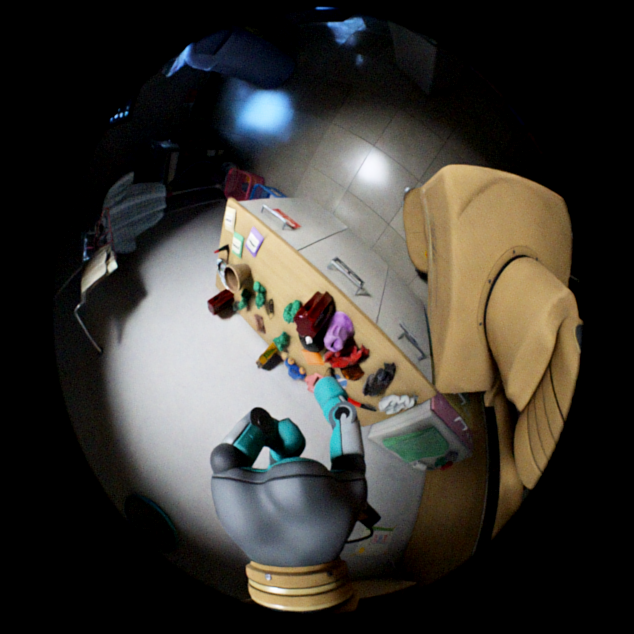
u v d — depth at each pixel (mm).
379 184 998
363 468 81
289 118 954
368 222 1172
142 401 388
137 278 617
